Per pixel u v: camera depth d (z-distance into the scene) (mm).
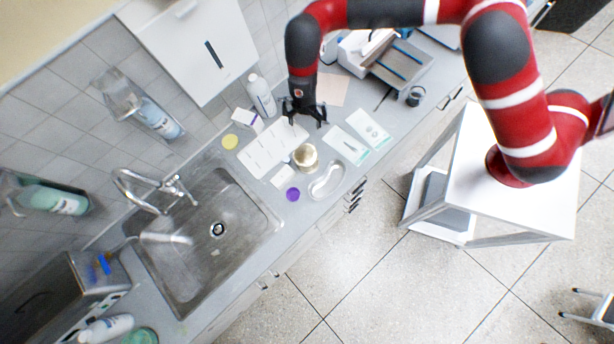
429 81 1116
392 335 1603
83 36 606
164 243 1186
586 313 1508
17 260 903
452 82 1100
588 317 1501
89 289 825
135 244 1059
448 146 1934
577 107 637
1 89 566
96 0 585
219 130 1166
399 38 1122
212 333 1367
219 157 1135
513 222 926
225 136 1149
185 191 1008
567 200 922
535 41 2113
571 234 887
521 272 1616
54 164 763
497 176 970
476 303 1597
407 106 1093
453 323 1580
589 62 1993
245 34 781
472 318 1575
